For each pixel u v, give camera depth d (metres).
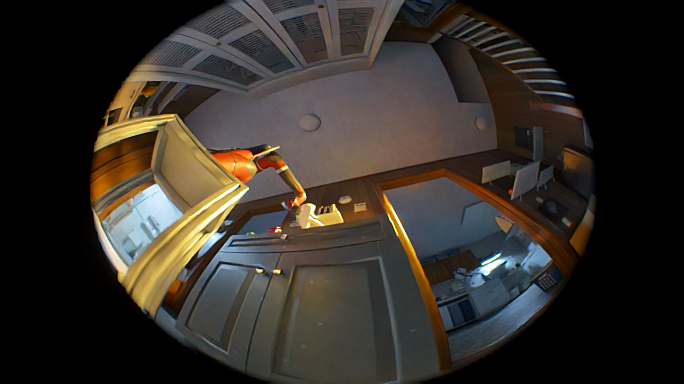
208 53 0.321
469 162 1.739
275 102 1.718
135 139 0.602
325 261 0.433
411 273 0.312
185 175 0.324
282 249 0.530
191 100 1.278
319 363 0.077
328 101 1.740
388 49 1.303
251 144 1.988
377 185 1.797
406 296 0.248
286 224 1.432
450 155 2.045
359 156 2.089
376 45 0.816
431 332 0.124
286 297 0.304
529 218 0.522
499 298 0.946
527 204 0.636
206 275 0.382
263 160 0.998
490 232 2.960
